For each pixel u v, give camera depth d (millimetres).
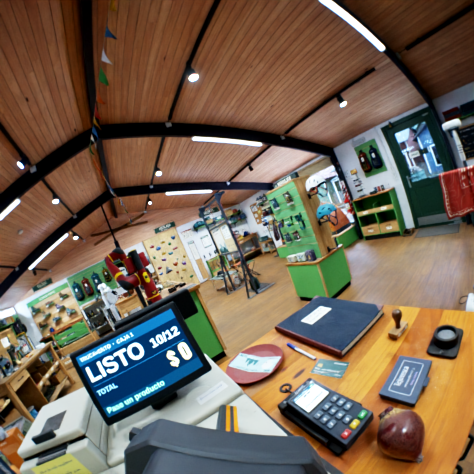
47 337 5312
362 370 395
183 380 305
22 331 4888
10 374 1732
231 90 2214
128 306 4754
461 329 296
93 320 6297
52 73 1094
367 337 484
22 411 1551
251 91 2265
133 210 6704
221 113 2700
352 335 496
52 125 1682
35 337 5427
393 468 175
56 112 1564
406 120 2503
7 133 1217
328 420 291
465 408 172
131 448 90
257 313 3241
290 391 426
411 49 1141
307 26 1196
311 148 3859
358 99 2340
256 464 84
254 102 2511
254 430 230
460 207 810
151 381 292
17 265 3626
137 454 88
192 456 86
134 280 2078
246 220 8632
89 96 1623
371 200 3955
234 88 2180
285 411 372
